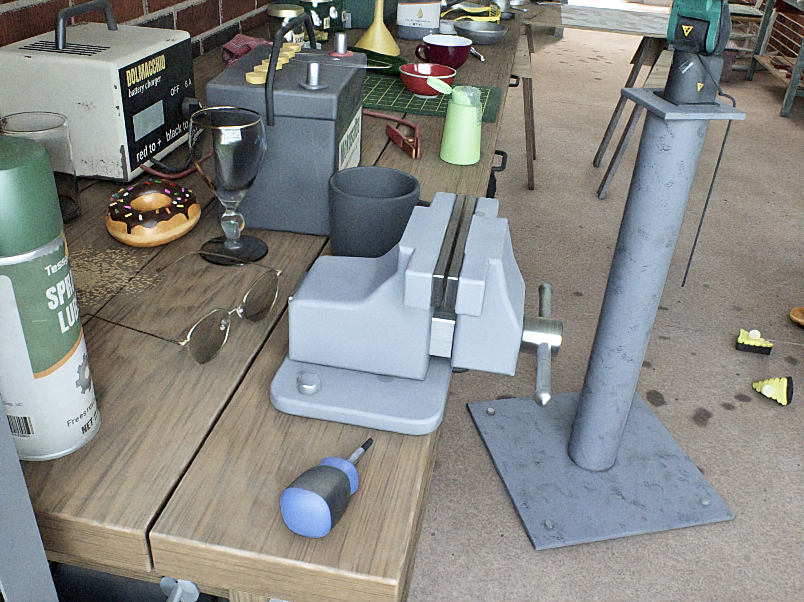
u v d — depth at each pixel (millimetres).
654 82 2999
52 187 419
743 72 5857
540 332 548
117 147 841
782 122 4627
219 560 434
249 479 478
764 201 3403
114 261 717
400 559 430
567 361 2170
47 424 468
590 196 3313
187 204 762
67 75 807
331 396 535
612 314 1557
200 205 844
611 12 3289
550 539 1565
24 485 384
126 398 540
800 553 1584
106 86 806
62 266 438
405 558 435
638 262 1474
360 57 854
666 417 1969
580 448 1745
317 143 738
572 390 2048
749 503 1708
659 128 1348
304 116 723
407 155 1032
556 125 4232
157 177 908
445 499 1664
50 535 452
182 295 670
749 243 2982
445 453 1796
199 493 464
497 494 1687
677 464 1792
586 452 1736
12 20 921
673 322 2401
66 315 450
